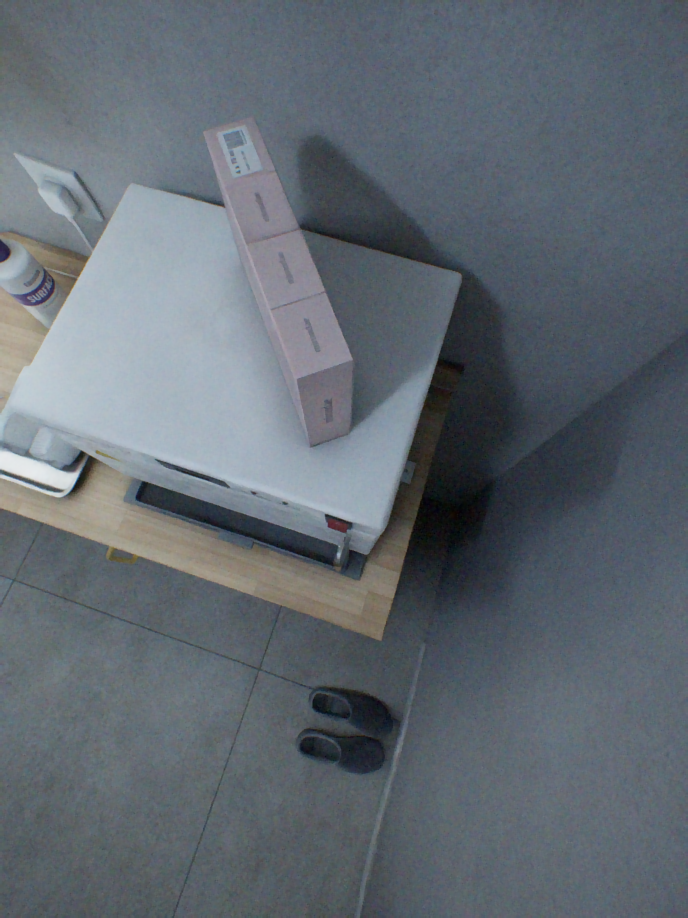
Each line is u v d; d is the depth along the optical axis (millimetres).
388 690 1539
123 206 585
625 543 573
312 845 1427
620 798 460
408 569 1641
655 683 452
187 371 524
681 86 383
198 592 1626
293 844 1428
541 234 524
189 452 499
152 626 1598
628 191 452
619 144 420
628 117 402
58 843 1443
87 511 812
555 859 537
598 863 475
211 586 1631
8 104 622
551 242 529
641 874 430
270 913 1391
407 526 801
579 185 460
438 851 878
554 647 669
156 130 564
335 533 618
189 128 545
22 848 1445
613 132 413
